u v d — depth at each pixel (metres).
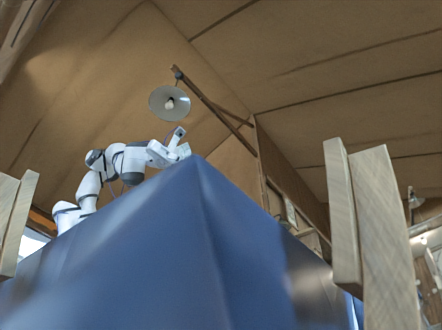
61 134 2.523
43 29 1.916
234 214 0.254
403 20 1.526
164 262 0.114
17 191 0.421
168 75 2.638
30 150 2.464
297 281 0.317
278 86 2.671
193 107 2.926
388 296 0.222
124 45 2.298
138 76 2.531
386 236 0.264
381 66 1.973
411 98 2.105
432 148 2.516
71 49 2.119
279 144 3.614
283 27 2.021
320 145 3.286
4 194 0.382
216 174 0.268
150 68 2.532
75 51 2.143
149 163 0.987
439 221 3.103
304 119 2.978
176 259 0.120
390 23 1.599
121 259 0.105
